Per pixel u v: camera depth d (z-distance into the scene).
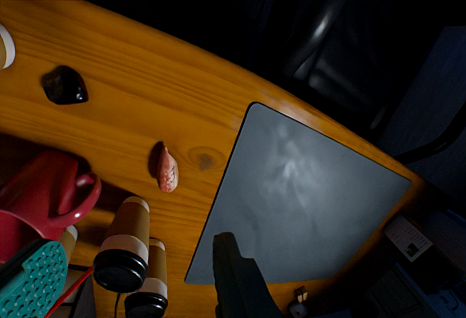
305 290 0.537
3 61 0.138
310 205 0.352
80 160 0.220
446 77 1.232
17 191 0.144
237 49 0.879
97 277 0.175
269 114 0.244
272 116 0.246
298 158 0.289
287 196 0.324
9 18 0.139
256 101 0.235
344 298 0.733
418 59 0.424
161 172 0.228
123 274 0.180
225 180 0.279
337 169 0.322
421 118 1.386
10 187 0.144
